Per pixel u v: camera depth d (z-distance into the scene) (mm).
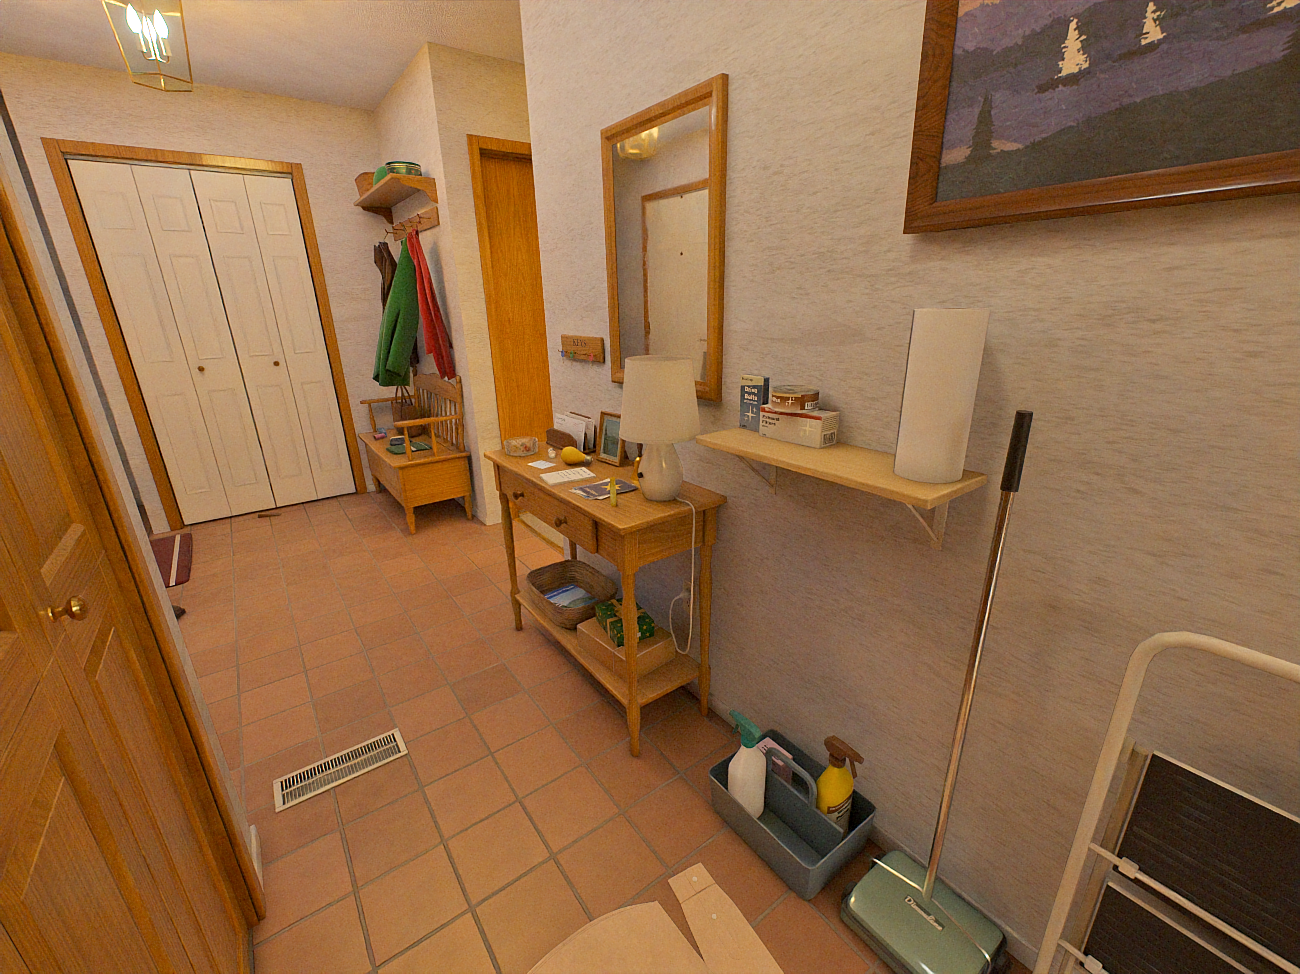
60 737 604
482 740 1718
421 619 2384
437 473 3252
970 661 938
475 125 2782
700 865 1319
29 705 551
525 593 2230
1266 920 748
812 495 1308
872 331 1099
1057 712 971
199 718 1089
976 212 886
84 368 982
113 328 3024
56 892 516
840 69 1040
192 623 2394
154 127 2935
